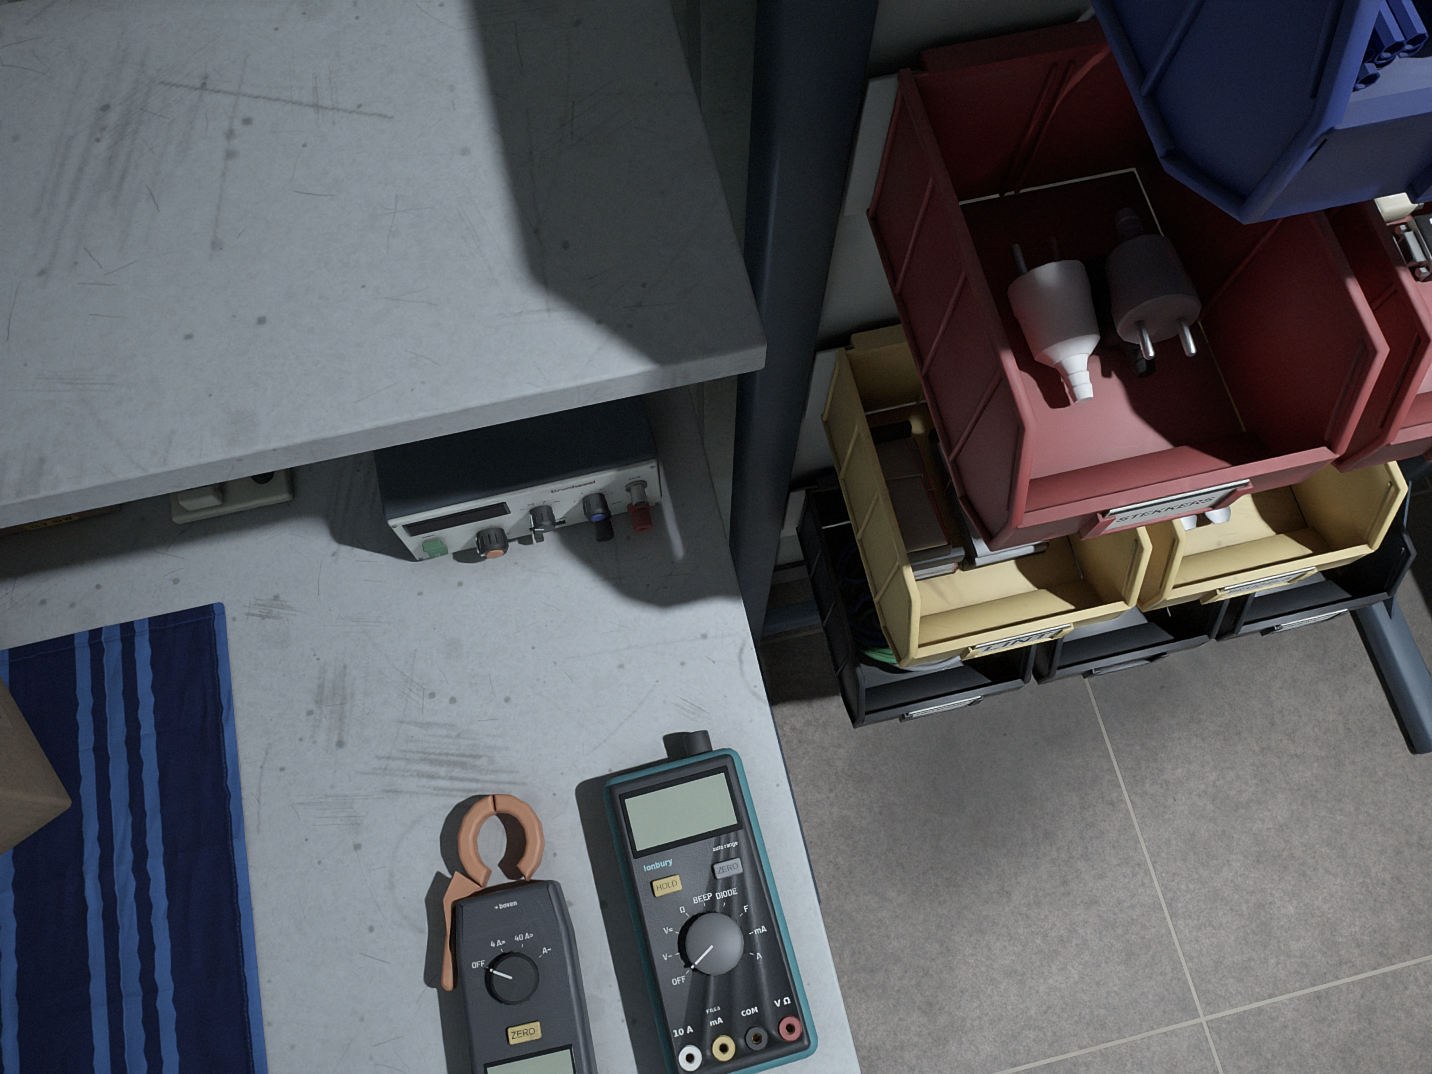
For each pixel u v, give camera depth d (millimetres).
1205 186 261
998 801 1459
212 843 666
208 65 440
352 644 709
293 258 410
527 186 421
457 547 715
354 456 753
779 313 623
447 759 685
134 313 403
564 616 716
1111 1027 1368
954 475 504
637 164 425
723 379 937
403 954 648
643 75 439
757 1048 594
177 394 392
